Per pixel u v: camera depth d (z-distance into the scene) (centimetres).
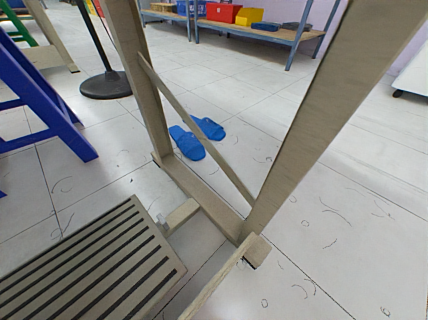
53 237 41.6
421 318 32.9
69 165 58.1
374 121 83.2
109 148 64.6
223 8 155.5
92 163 59.0
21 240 40.9
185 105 89.6
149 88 38.5
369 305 34.0
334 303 34.1
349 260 39.7
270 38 128.6
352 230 44.7
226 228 39.4
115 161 59.9
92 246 33.2
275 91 104.9
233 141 69.5
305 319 32.3
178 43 187.4
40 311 25.5
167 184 53.6
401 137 74.4
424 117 87.2
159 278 26.7
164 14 203.8
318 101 10.1
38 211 46.2
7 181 52.8
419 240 43.3
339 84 8.9
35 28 226.6
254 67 136.3
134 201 41.7
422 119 85.7
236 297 34.4
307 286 36.0
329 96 9.5
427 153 67.3
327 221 46.3
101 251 32.0
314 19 147.4
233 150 65.6
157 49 167.4
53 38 105.8
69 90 98.6
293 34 129.0
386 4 6.5
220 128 72.7
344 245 42.0
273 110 88.3
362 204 50.3
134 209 39.5
